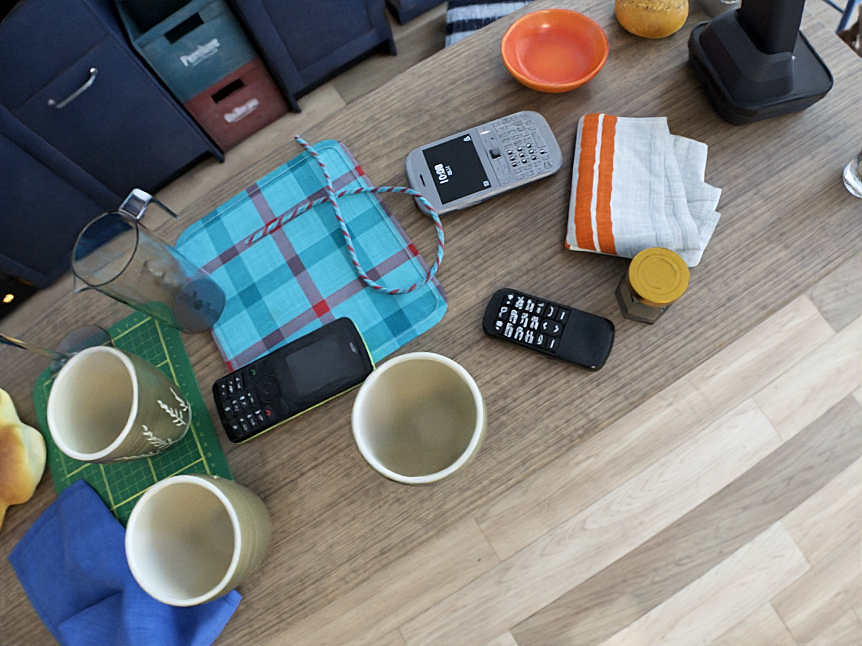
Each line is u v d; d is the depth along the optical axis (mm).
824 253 392
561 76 448
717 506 1326
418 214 442
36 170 1340
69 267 1713
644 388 387
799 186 407
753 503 1315
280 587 387
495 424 394
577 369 396
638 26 442
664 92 441
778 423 1351
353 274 434
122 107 1348
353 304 428
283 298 437
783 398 1364
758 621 1249
